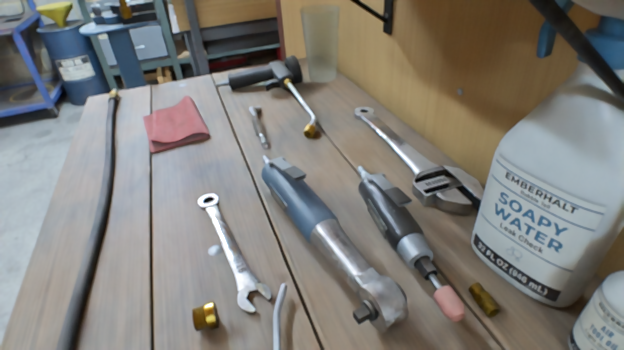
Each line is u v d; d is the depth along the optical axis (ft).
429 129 1.850
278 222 1.428
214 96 2.488
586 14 0.987
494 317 1.044
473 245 1.232
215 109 2.315
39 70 10.419
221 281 1.208
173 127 2.098
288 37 3.846
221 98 2.470
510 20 1.229
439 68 1.653
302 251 1.298
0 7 9.325
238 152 1.872
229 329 1.063
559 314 1.037
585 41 0.577
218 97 2.470
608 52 0.727
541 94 1.189
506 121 1.360
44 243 1.399
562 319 1.023
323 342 1.017
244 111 2.266
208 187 1.641
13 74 10.228
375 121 1.985
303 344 1.014
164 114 2.241
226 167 1.765
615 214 0.823
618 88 0.680
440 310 1.075
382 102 2.250
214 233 1.397
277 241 1.357
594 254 0.901
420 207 1.452
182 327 1.076
